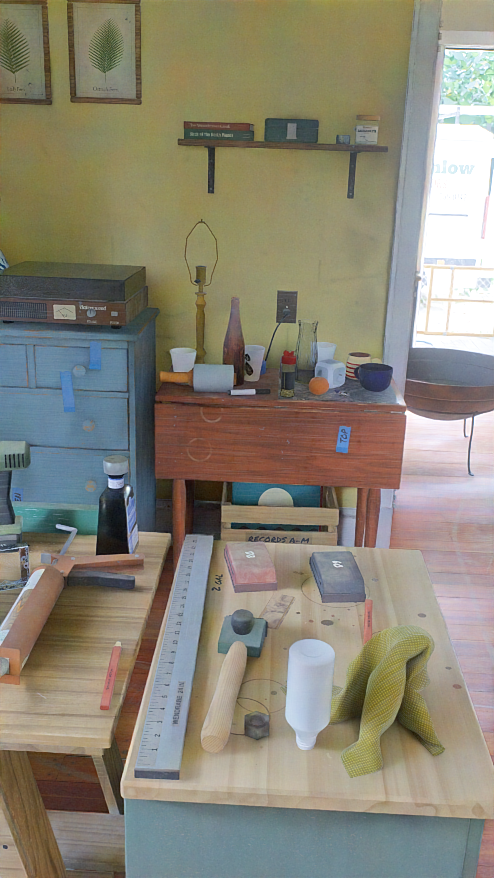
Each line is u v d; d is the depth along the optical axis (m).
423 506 3.672
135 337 2.469
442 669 1.147
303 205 2.818
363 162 2.765
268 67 2.681
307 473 2.602
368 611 1.272
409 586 1.365
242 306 2.941
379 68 2.668
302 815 0.952
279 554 1.458
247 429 2.562
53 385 2.548
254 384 2.714
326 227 2.839
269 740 0.997
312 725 0.951
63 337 2.479
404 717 1.019
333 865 0.975
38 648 1.162
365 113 2.714
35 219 2.871
